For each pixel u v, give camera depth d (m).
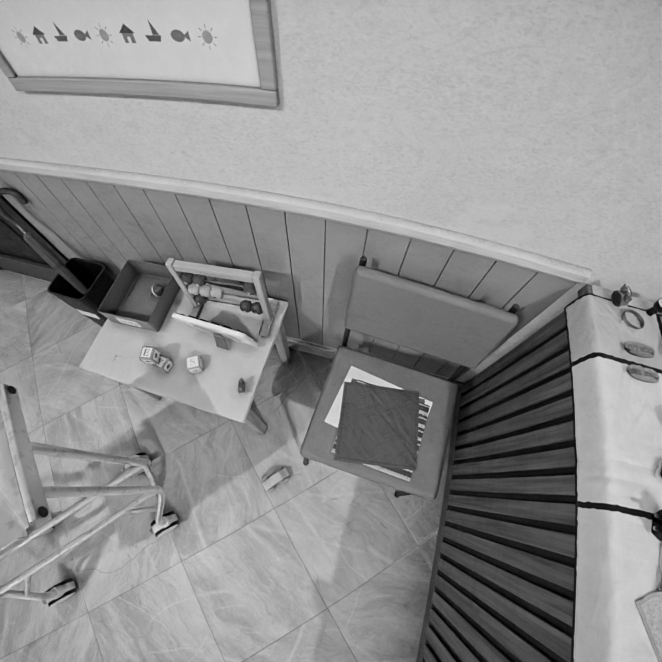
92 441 1.349
